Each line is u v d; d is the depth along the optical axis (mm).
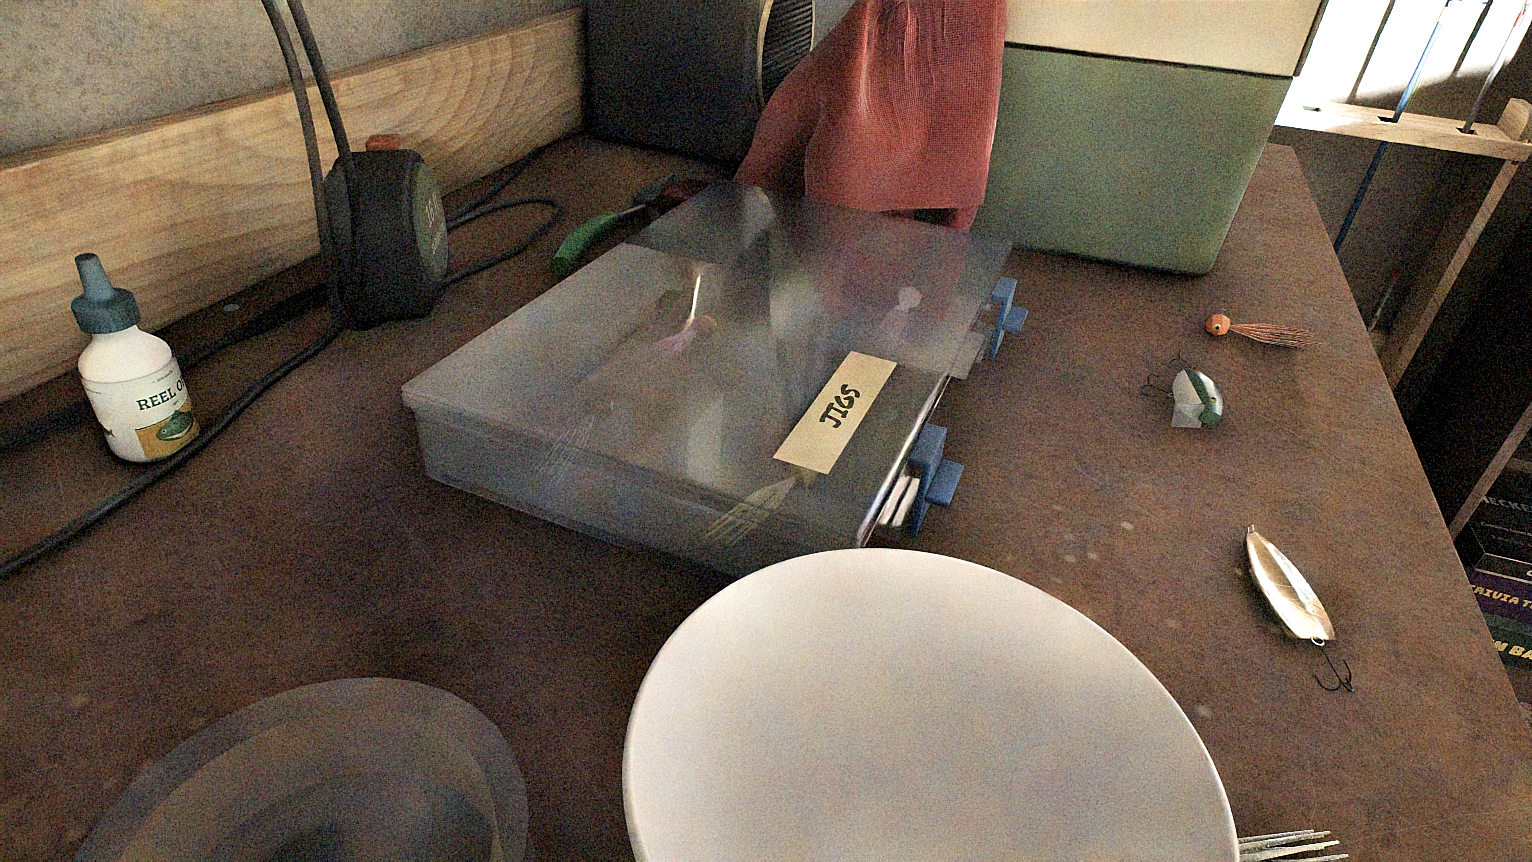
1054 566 334
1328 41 1365
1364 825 252
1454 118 1357
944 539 343
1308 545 354
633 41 669
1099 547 345
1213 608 321
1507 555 1357
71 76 400
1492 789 265
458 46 579
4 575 293
